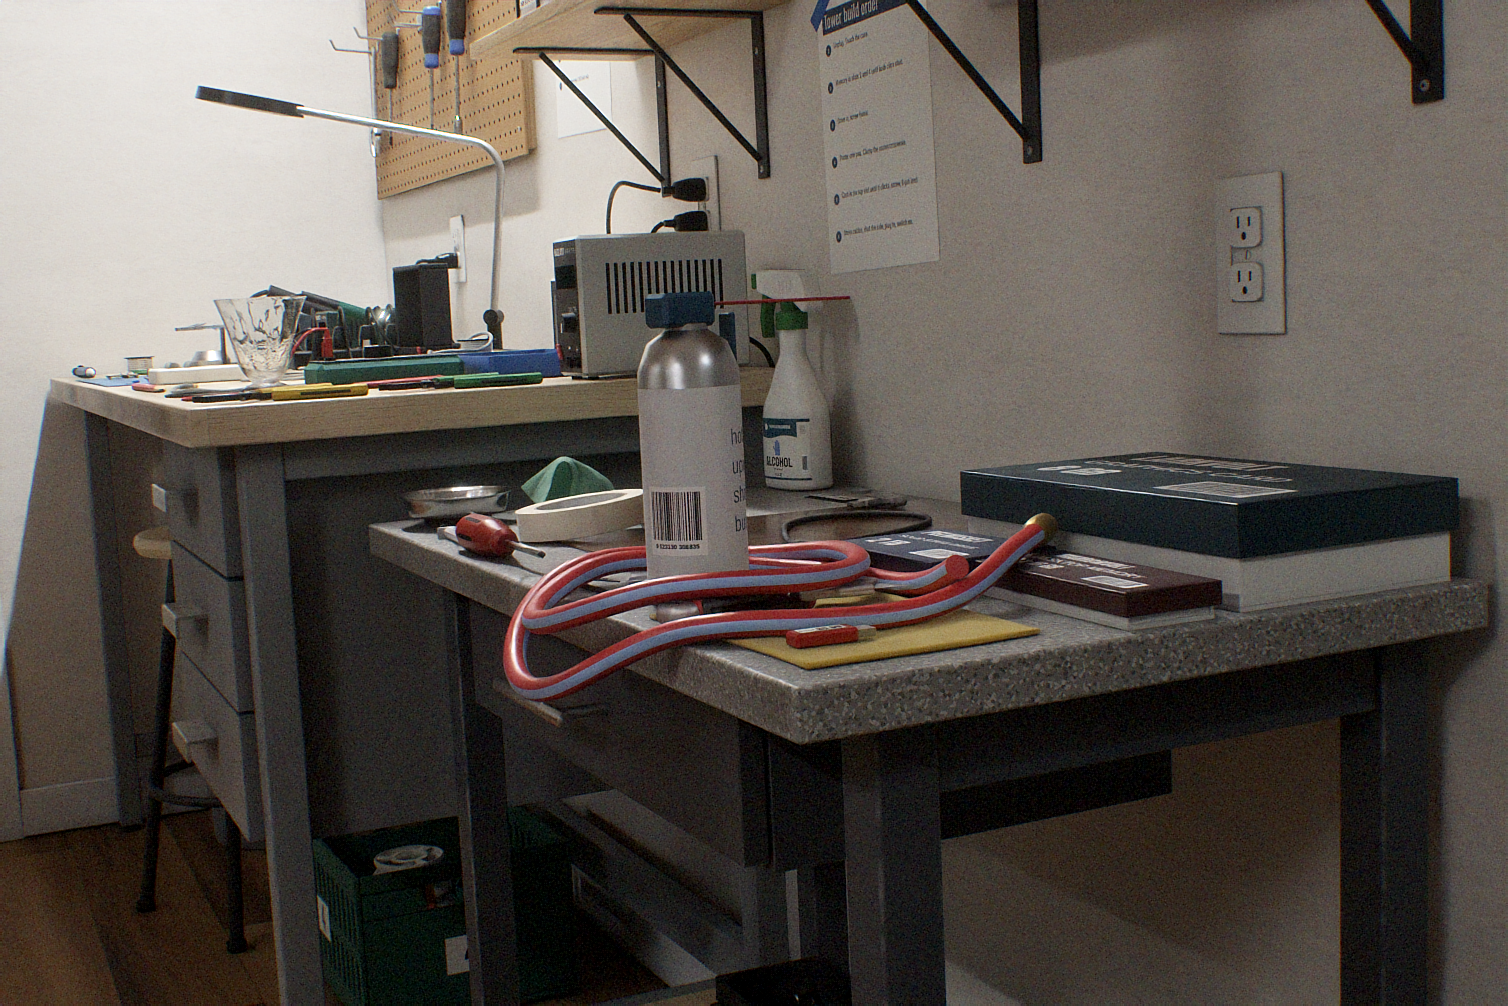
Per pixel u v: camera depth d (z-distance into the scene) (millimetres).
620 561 1209
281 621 1715
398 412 1719
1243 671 1051
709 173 2095
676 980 2404
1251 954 1344
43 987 2527
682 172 2178
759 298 2015
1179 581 1006
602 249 1828
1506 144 1063
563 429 1830
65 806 3320
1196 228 1329
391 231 3464
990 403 1605
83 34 3241
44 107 3222
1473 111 1084
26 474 3259
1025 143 1512
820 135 1850
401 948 2303
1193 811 1393
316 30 3425
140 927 2771
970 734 970
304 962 1750
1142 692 1020
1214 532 1031
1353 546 1057
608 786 1926
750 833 1070
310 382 1935
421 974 2318
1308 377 1236
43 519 3278
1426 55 1108
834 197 1833
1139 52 1370
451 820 2734
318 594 1773
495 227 2623
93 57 3252
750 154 1965
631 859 2367
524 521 1487
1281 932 1311
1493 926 1126
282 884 1734
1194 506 1045
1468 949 1146
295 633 1722
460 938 2339
